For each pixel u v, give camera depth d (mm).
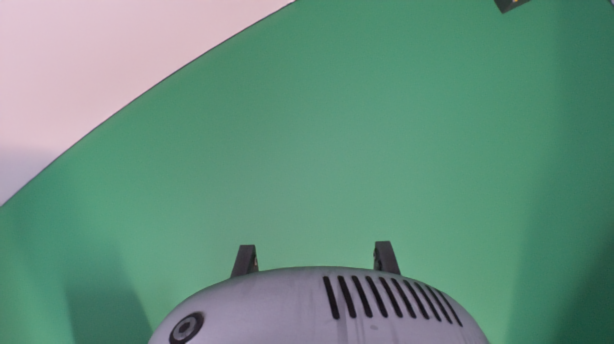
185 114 350
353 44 329
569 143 303
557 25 303
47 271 377
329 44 332
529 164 309
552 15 303
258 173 341
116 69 286
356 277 59
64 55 225
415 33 322
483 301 316
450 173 319
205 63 347
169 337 53
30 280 382
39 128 292
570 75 302
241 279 63
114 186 361
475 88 315
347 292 54
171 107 352
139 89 344
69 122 319
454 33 317
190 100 349
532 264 309
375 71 327
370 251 329
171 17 261
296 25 335
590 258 301
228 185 345
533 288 309
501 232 313
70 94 276
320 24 333
